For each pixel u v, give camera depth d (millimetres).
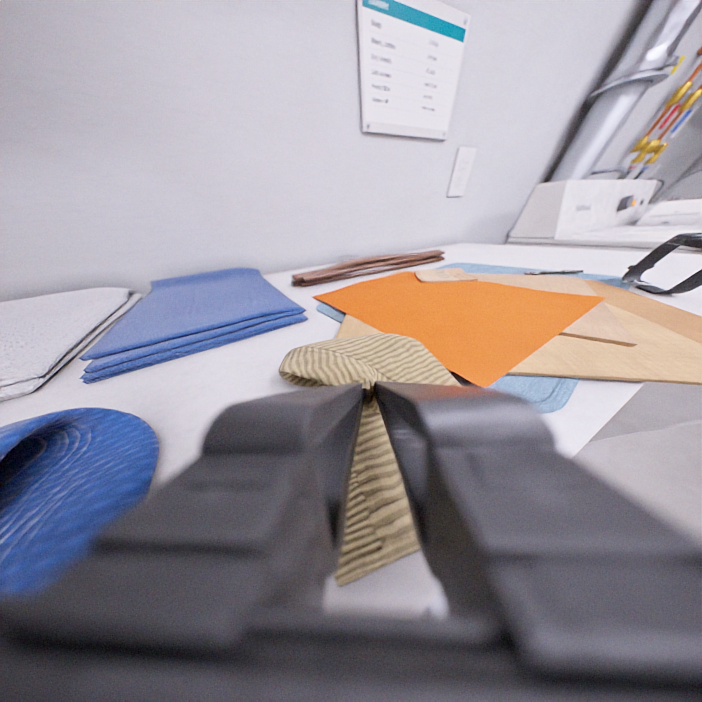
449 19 309
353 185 414
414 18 292
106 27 206
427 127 397
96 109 233
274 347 175
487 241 760
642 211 693
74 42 204
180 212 325
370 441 90
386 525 65
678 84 643
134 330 184
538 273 288
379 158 402
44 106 219
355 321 193
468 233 680
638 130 712
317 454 58
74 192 266
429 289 245
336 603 55
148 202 302
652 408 513
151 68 231
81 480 81
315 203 405
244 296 257
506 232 776
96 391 141
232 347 180
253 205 362
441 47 326
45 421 79
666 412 495
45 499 76
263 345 179
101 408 94
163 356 161
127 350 159
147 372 156
